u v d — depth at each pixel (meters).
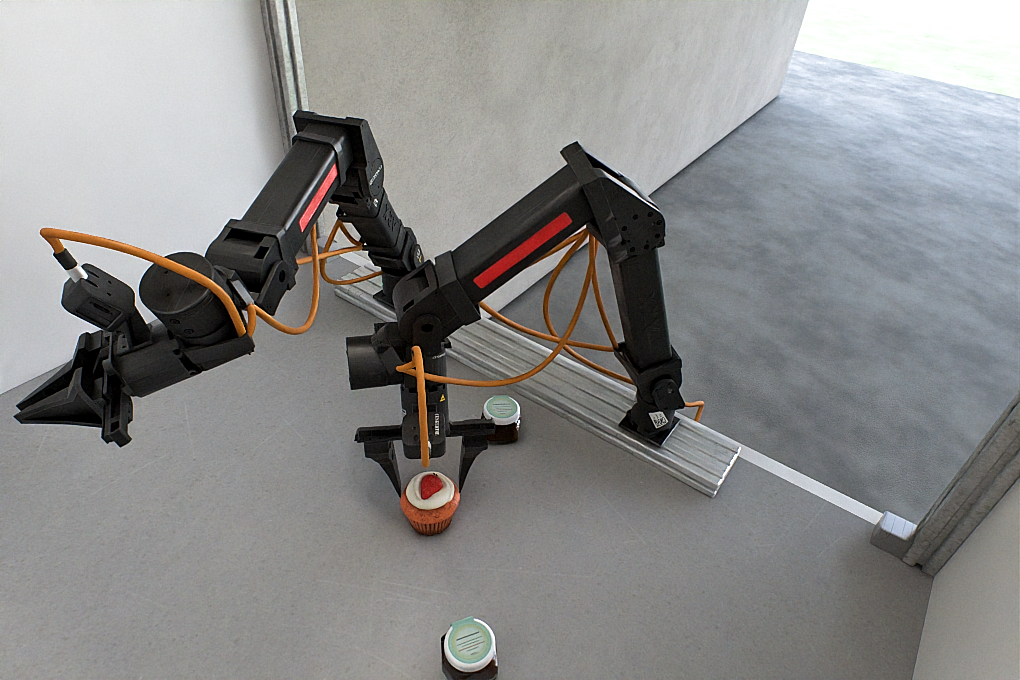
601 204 0.657
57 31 0.846
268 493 0.868
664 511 0.888
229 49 1.046
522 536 0.842
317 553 0.803
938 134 4.357
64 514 0.822
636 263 0.739
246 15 1.046
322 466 0.909
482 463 0.933
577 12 2.037
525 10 1.810
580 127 2.368
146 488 0.861
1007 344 2.503
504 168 2.053
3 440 0.908
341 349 1.109
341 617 0.742
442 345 0.764
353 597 0.761
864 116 4.550
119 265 1.044
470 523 0.852
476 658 0.661
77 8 0.854
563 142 2.307
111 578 0.760
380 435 0.793
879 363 2.356
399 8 1.429
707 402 2.131
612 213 0.668
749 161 3.767
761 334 2.447
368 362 0.731
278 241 0.640
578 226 0.687
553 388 1.023
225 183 1.140
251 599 0.751
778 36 4.098
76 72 0.883
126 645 0.701
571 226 0.684
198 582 0.763
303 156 0.731
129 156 0.986
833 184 3.589
